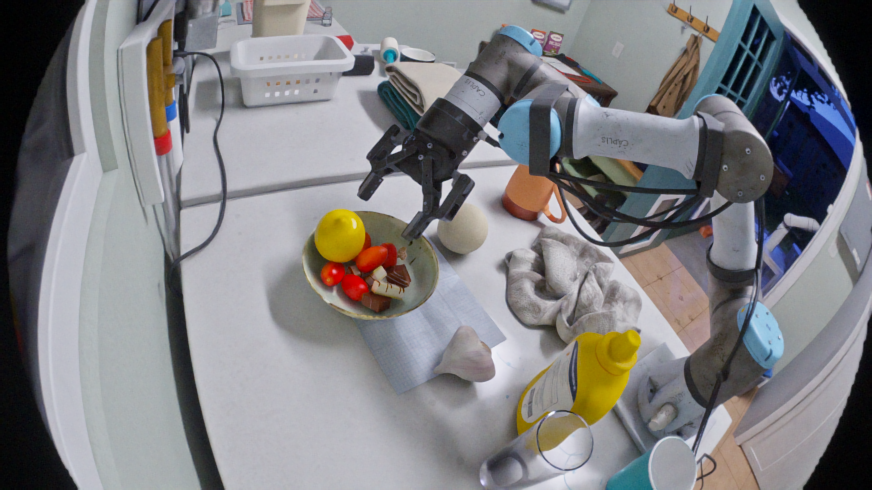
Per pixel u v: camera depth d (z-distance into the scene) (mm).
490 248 618
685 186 2004
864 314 703
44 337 118
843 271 1221
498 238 639
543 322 526
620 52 2482
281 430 349
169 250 553
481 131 452
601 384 311
